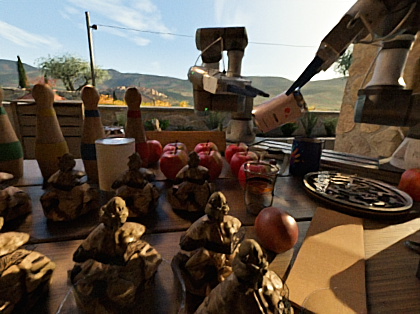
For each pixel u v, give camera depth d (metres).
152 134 0.804
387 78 0.612
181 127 3.344
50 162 0.517
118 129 0.604
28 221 0.365
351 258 0.298
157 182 0.541
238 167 0.539
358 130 1.139
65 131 2.739
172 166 0.522
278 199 0.475
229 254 0.230
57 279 0.256
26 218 0.373
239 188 0.524
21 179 0.530
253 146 0.832
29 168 0.604
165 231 0.355
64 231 0.341
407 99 0.585
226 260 0.234
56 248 0.305
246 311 0.150
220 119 3.732
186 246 0.235
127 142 0.455
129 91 0.525
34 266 0.214
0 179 0.344
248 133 0.897
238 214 0.409
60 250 0.301
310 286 0.251
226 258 0.234
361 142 1.112
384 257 0.313
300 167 0.611
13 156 0.511
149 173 0.391
